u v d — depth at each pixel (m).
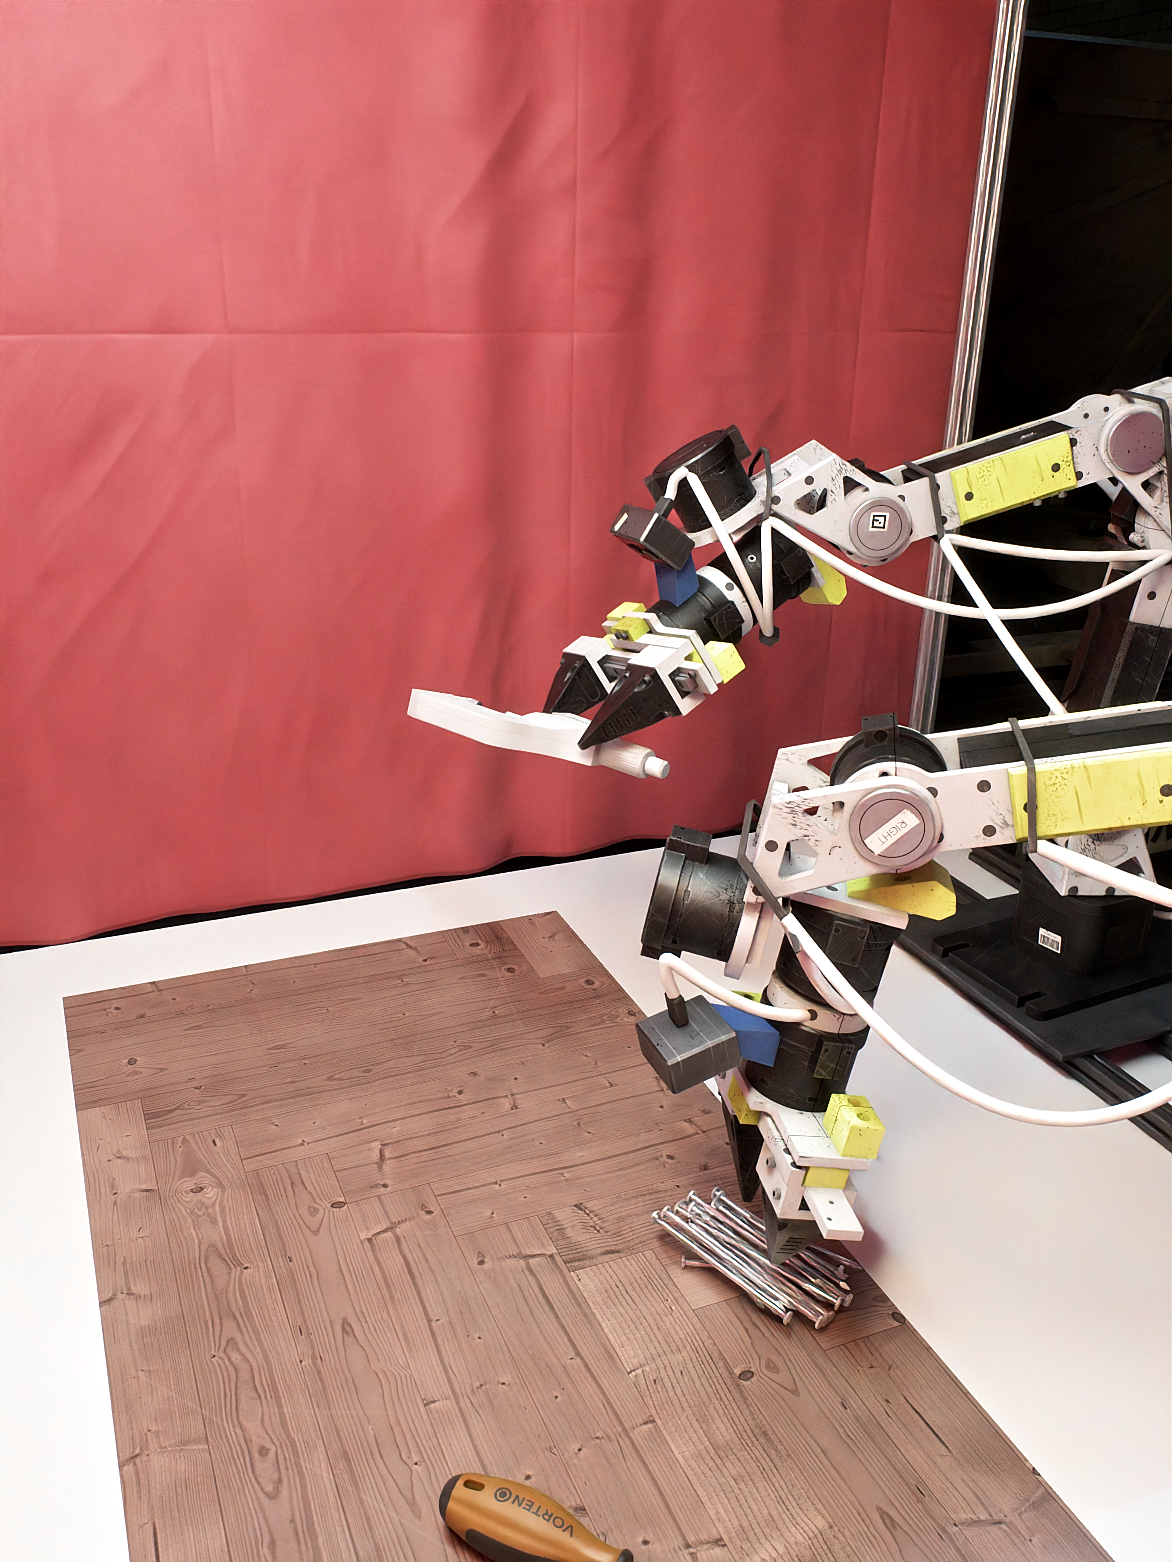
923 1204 0.862
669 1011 0.715
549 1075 0.984
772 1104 0.732
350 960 1.134
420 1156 0.894
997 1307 0.779
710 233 1.167
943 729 2.164
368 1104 0.946
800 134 1.168
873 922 0.693
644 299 1.171
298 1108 0.940
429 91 1.034
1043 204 2.515
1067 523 3.116
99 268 0.992
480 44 1.031
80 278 0.988
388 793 1.238
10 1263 0.794
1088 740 0.659
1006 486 0.926
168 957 1.134
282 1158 0.889
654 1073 0.990
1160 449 0.916
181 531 1.081
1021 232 2.556
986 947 1.107
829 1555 0.628
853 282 1.242
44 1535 0.629
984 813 0.654
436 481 1.148
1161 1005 1.047
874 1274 0.802
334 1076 0.977
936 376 1.306
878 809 0.653
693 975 0.697
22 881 1.125
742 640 1.328
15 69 0.923
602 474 1.206
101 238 0.986
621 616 0.988
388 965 1.128
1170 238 2.689
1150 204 2.588
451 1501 0.622
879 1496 0.658
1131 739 0.649
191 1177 0.869
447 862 1.286
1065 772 0.634
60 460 1.023
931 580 1.369
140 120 0.966
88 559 1.058
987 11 1.189
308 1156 0.891
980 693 2.167
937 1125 0.940
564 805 1.317
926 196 1.231
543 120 1.082
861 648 1.388
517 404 1.160
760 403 1.242
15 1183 0.861
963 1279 0.800
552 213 1.111
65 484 1.030
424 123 1.042
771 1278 0.780
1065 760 0.637
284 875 1.223
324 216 1.037
